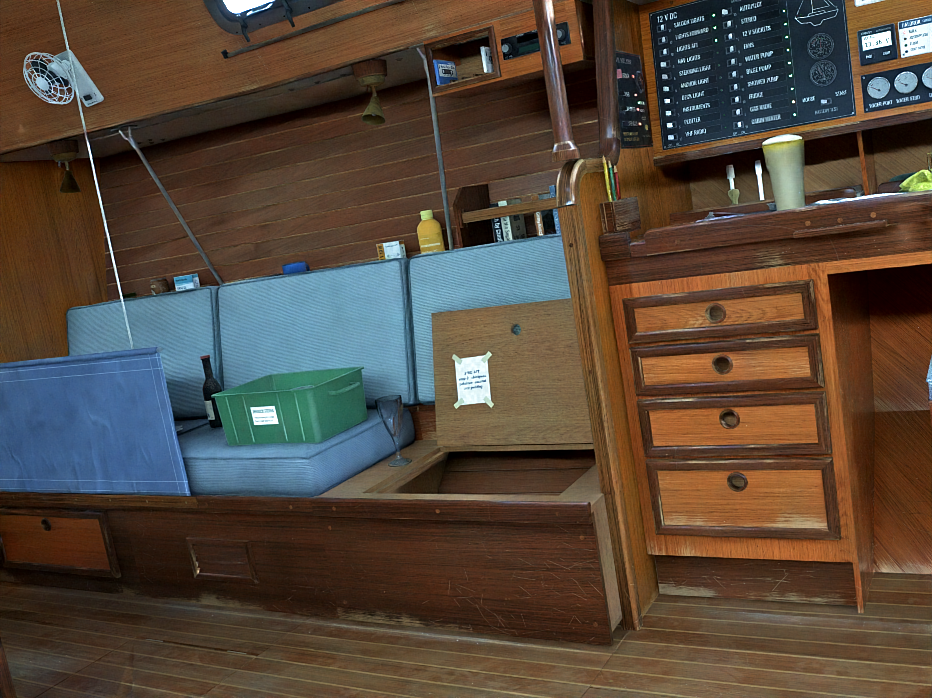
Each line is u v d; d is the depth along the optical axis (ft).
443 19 7.582
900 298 7.571
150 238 11.373
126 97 9.088
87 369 8.446
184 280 10.842
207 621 8.032
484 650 6.658
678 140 7.606
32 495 9.297
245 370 9.711
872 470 7.121
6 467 9.448
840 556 6.192
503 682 6.161
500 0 7.294
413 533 7.041
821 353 5.966
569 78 9.061
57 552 9.342
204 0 8.217
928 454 7.093
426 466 8.268
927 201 5.426
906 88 6.706
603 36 6.979
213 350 9.956
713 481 6.482
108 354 8.221
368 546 7.294
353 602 7.503
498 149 9.465
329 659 6.925
